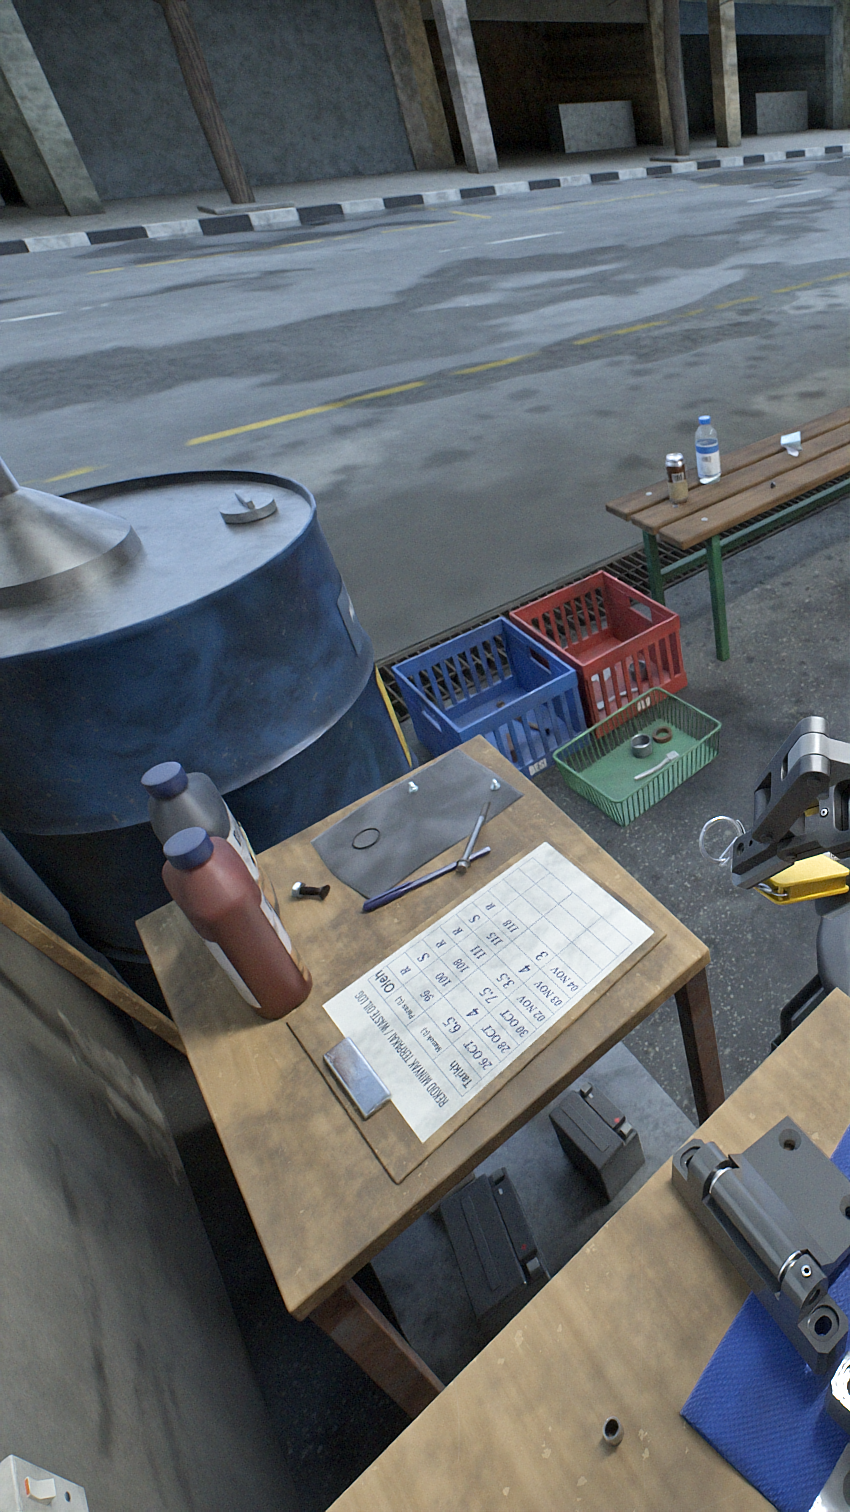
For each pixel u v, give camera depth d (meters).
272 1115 0.759
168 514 1.346
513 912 0.932
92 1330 0.756
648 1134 1.225
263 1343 1.125
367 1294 1.168
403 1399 0.799
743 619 2.596
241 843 0.885
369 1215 0.689
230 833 0.861
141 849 1.176
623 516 2.253
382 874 0.988
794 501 3.321
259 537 1.266
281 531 1.281
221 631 1.120
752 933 1.643
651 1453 0.454
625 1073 1.301
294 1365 1.105
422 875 0.986
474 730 1.848
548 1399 0.474
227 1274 1.192
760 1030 1.475
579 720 2.074
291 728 1.247
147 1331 0.862
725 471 2.458
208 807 0.840
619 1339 0.495
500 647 2.749
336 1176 0.714
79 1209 0.871
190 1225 1.184
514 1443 0.459
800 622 2.572
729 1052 1.443
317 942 0.912
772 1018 1.493
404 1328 1.041
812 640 2.488
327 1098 0.770
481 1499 0.441
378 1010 0.838
